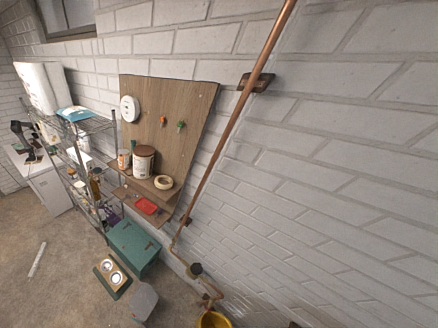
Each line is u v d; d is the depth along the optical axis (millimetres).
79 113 864
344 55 315
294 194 499
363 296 509
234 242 802
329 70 334
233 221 732
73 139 780
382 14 268
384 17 268
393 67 285
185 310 1391
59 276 1616
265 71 404
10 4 1173
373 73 301
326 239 501
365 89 316
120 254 1557
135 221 1679
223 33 422
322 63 336
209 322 1325
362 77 311
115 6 603
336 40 311
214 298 1139
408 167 327
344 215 439
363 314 537
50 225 2100
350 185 401
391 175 348
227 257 898
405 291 430
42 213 2261
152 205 1072
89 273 1635
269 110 437
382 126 324
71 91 1196
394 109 306
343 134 368
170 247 1135
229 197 678
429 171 312
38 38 1140
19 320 1351
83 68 942
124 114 784
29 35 1211
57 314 1379
